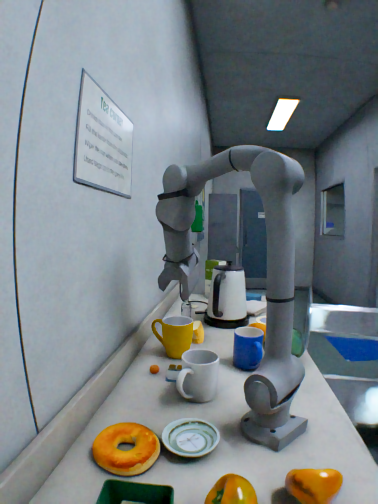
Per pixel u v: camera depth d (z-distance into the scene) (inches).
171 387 23.67
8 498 8.78
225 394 22.51
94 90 18.82
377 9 56.55
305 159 215.16
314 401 20.45
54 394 14.95
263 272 224.91
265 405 15.37
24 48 10.90
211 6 68.19
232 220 171.11
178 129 56.98
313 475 10.20
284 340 16.49
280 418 16.38
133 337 28.89
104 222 22.75
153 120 36.65
